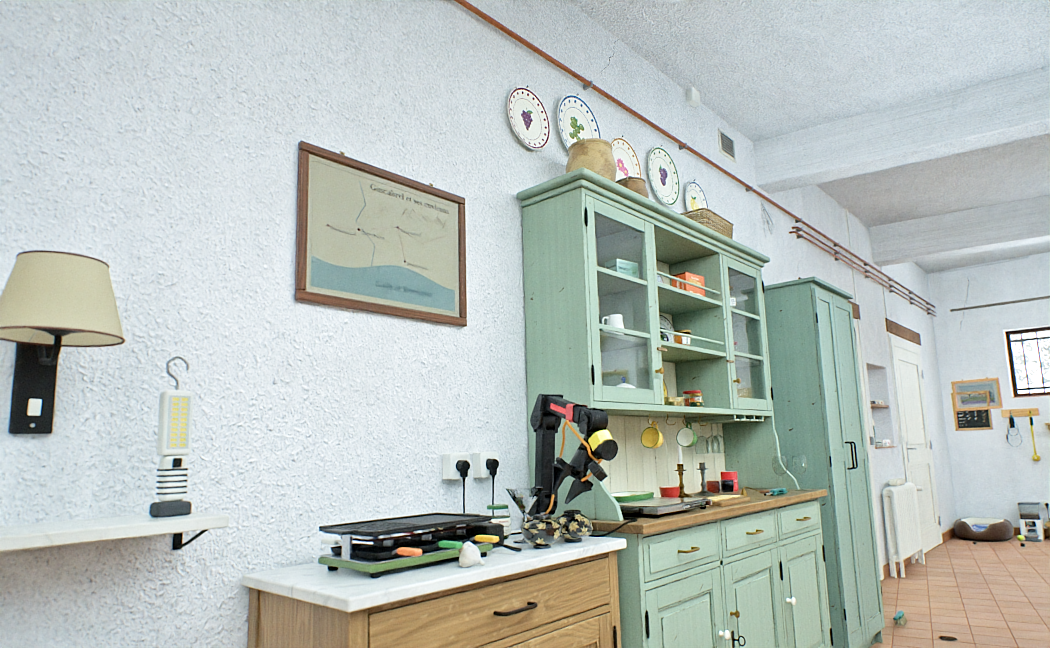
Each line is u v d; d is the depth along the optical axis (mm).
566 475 1857
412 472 2000
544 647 1695
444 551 1608
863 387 5592
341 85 1977
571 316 2304
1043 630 3832
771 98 3850
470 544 1575
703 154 3811
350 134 1980
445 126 2282
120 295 1464
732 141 4148
